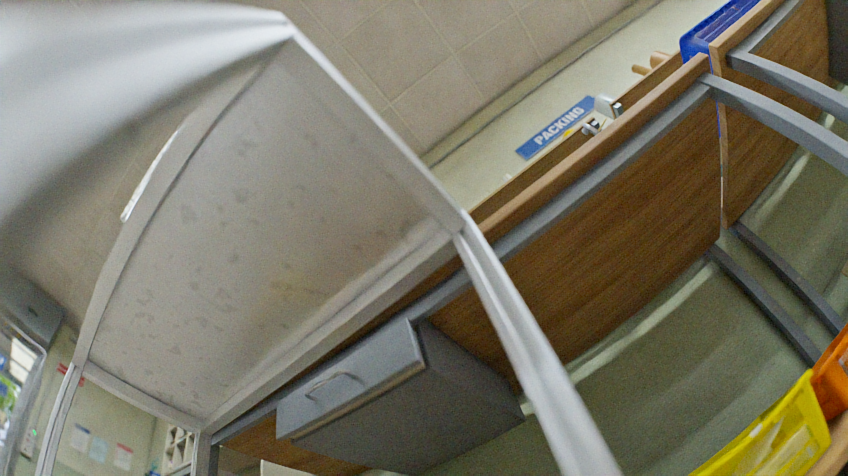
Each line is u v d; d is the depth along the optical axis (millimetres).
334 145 477
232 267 544
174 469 1624
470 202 2023
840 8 399
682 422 751
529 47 2433
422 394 665
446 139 2695
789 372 582
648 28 1975
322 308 641
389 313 727
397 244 598
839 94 286
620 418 887
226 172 455
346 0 1981
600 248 778
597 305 914
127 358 600
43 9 1127
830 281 585
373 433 727
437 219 542
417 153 2749
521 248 649
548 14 2298
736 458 268
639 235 793
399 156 470
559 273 788
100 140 57
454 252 587
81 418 2237
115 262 436
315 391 696
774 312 679
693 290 961
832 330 507
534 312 848
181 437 1834
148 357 612
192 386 694
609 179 607
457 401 717
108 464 2201
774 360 639
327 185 509
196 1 1682
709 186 771
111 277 447
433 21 2192
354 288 631
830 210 665
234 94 368
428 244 596
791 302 677
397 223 575
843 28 441
